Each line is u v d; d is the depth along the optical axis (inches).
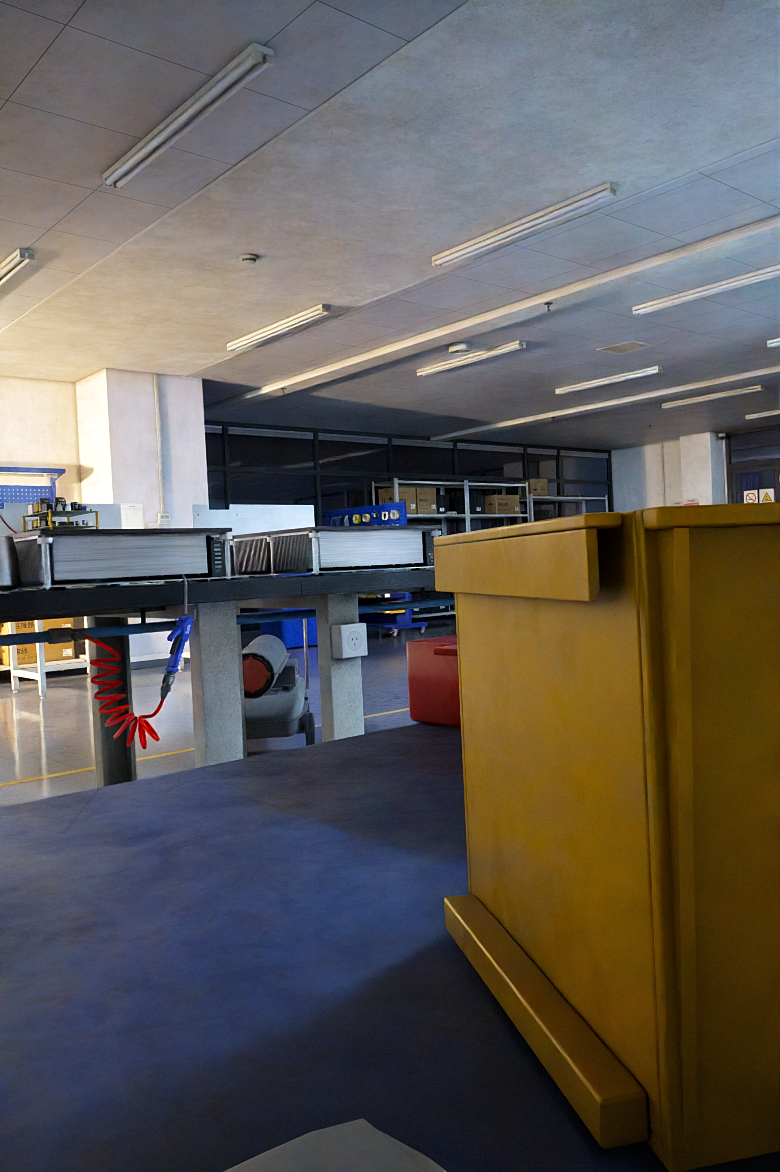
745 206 195.56
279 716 155.06
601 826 7.57
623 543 6.91
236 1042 8.94
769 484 658.43
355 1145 3.87
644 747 6.78
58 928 12.11
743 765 6.80
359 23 122.92
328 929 11.63
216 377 339.66
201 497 339.11
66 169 162.17
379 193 179.30
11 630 270.09
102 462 321.78
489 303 259.70
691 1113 6.72
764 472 660.82
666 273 231.87
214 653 83.00
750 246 214.28
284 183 172.51
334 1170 3.71
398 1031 9.00
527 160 167.73
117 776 103.44
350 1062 8.48
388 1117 7.61
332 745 23.72
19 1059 8.82
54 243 197.32
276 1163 3.77
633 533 6.76
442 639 27.65
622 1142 6.93
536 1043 8.21
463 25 124.55
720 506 6.49
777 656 6.85
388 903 12.43
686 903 6.61
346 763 21.45
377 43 127.83
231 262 214.89
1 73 130.71
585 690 7.74
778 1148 6.89
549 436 550.47
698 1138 6.74
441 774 19.86
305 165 165.28
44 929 12.10
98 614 82.48
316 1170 3.72
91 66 130.06
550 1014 8.23
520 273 233.83
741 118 155.45
